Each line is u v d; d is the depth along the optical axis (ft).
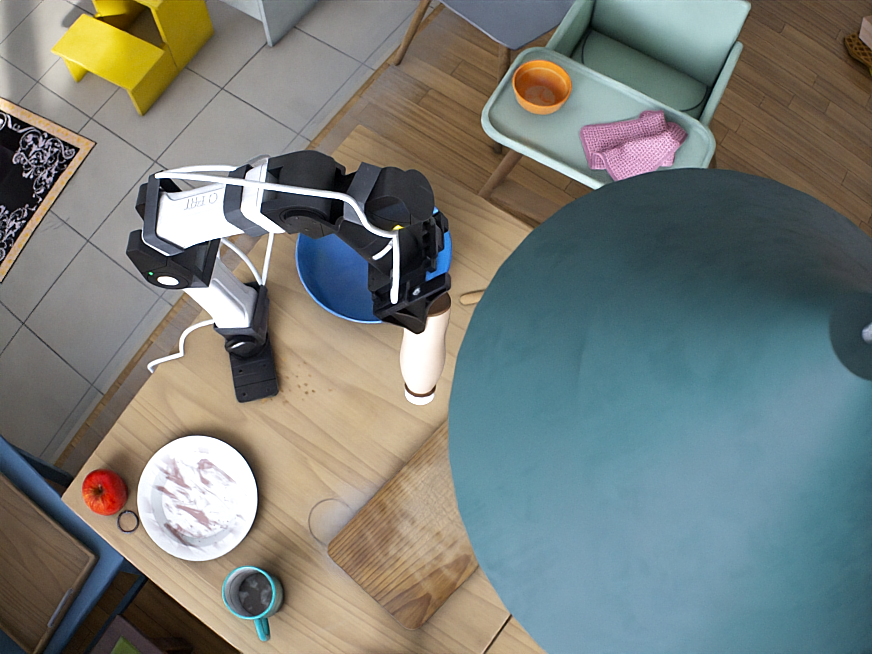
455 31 8.294
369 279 3.406
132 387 7.090
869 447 1.261
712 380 1.359
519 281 1.809
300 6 8.172
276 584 4.039
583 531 1.537
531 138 5.183
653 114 5.189
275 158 2.980
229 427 4.510
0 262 7.458
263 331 4.249
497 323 1.780
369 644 4.160
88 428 6.967
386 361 4.637
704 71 5.949
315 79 8.091
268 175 2.991
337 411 4.546
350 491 4.412
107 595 6.514
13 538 5.195
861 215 7.714
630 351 1.507
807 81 8.221
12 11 8.516
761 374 1.290
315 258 4.725
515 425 1.650
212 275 3.680
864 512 1.346
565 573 1.566
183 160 7.798
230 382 4.589
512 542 1.628
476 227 4.894
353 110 7.973
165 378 4.591
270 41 8.128
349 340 4.672
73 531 5.245
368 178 2.931
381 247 3.181
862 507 1.336
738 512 1.360
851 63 8.342
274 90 8.050
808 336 1.225
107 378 7.112
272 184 2.814
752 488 1.333
